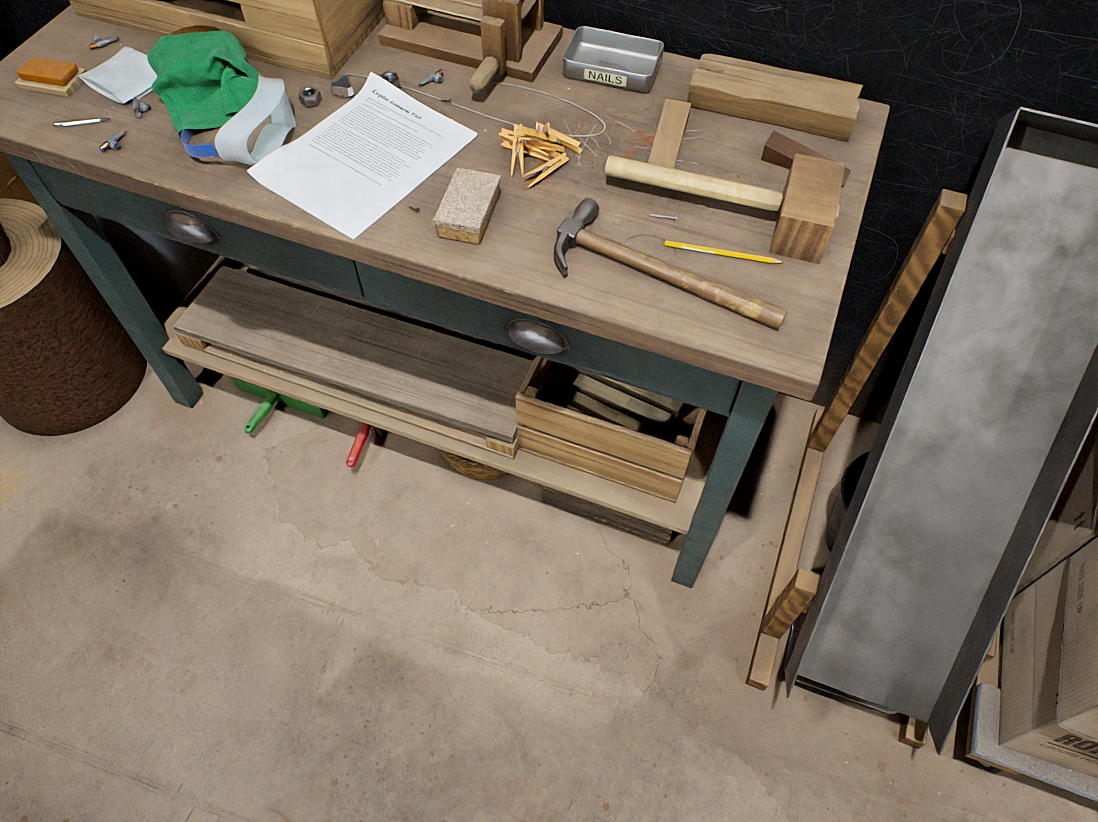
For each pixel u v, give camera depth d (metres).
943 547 1.405
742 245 1.150
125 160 1.225
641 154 1.250
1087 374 1.286
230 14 1.410
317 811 1.523
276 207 1.177
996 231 1.292
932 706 1.463
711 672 1.672
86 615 1.717
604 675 1.666
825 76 1.349
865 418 2.006
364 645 1.691
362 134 1.264
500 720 1.616
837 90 1.270
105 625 1.706
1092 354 1.292
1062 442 1.295
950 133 1.349
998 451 1.354
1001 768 1.475
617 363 1.210
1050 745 1.381
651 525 1.770
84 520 1.833
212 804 1.527
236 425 1.973
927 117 1.342
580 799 1.541
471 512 1.858
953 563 1.406
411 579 1.770
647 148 1.258
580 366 1.251
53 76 1.289
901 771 1.576
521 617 1.728
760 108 1.274
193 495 1.871
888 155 1.421
